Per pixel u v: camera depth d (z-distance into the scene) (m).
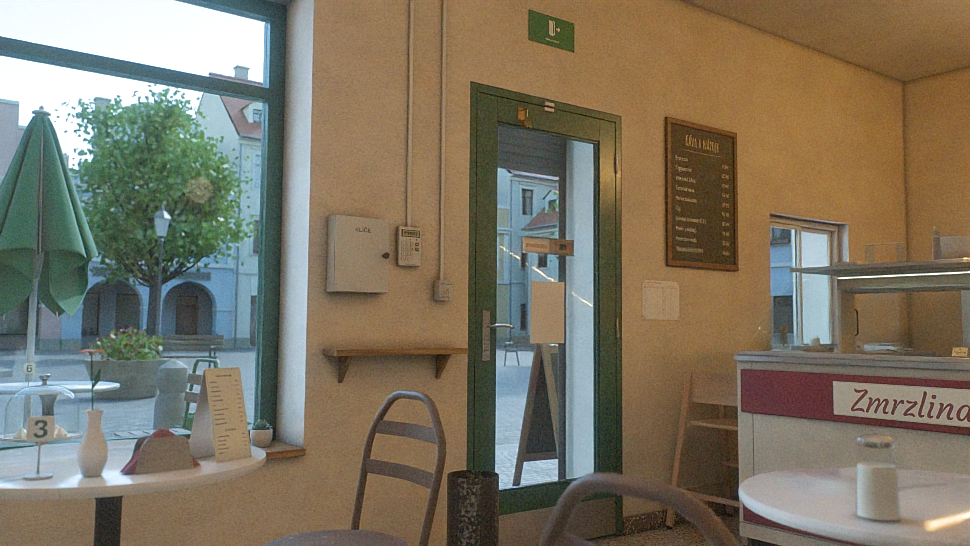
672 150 4.533
